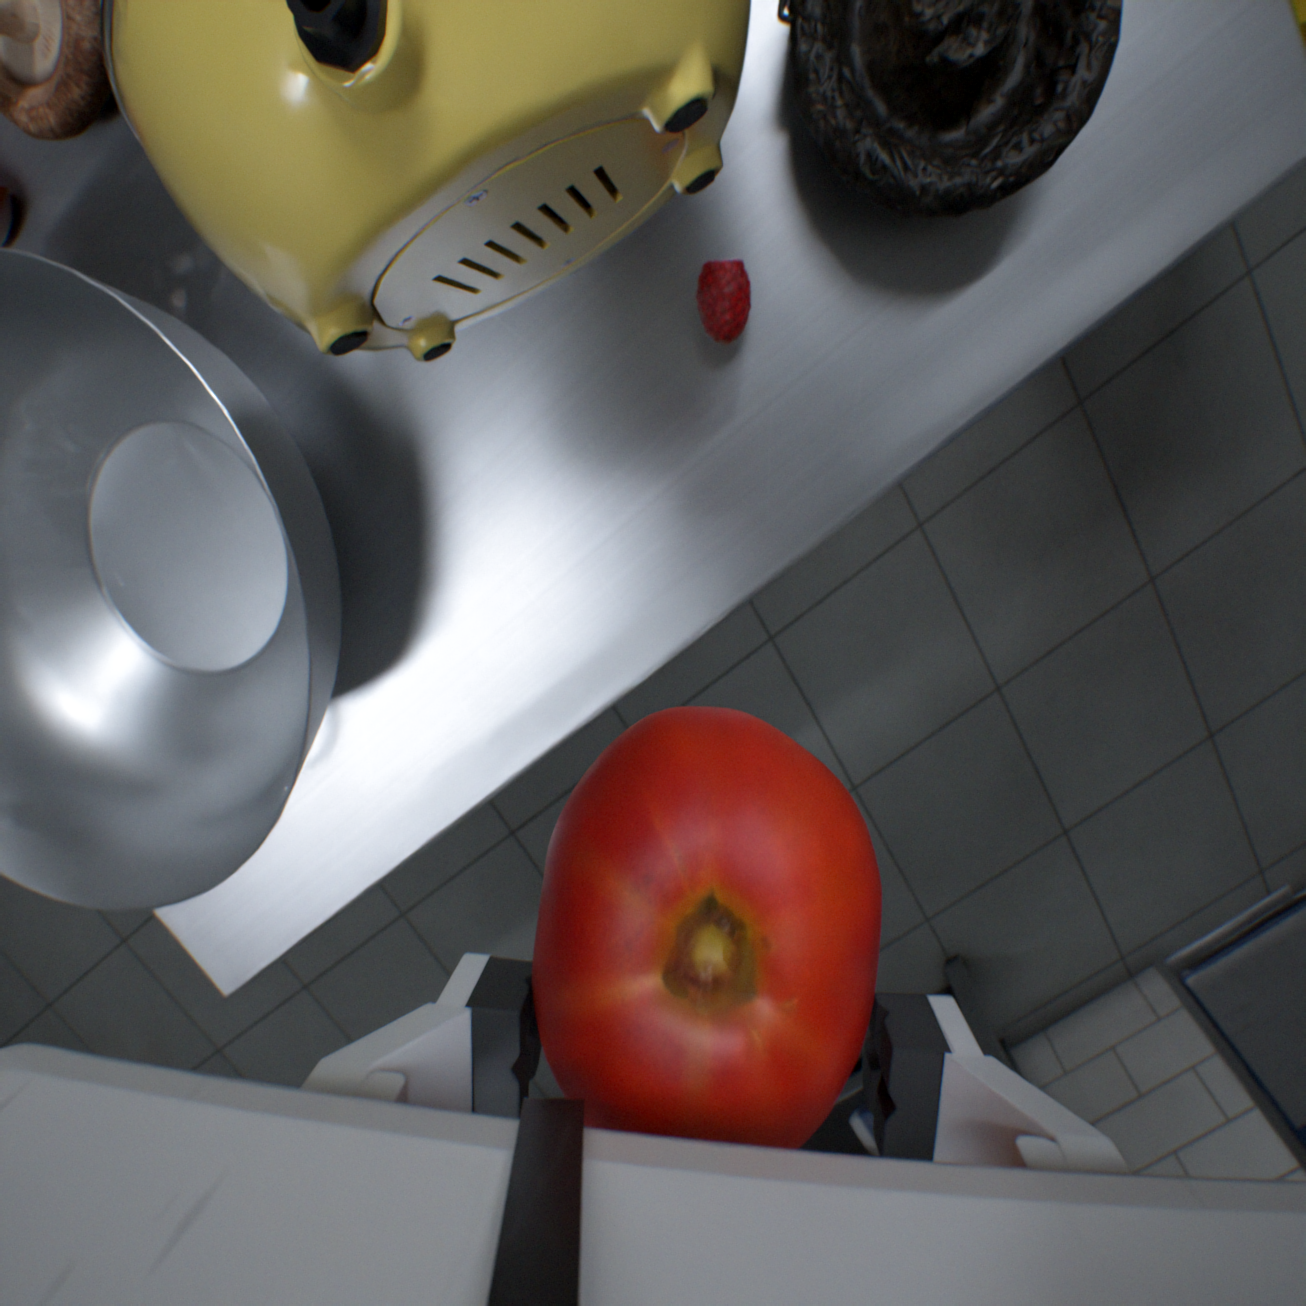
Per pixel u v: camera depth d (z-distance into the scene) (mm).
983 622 1232
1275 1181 76
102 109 255
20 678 303
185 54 125
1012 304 273
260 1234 66
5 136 273
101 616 319
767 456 293
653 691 1297
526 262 210
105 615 319
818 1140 1388
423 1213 69
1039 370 279
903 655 1255
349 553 313
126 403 289
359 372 292
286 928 371
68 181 277
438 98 126
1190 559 1184
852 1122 1352
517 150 141
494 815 1384
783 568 306
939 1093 110
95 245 283
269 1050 1583
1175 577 1193
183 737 321
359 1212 69
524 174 153
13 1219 65
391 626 322
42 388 278
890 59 228
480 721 332
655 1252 67
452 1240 67
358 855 356
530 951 1467
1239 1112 1131
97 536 313
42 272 224
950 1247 68
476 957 129
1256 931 1353
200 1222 67
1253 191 257
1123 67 249
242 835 278
